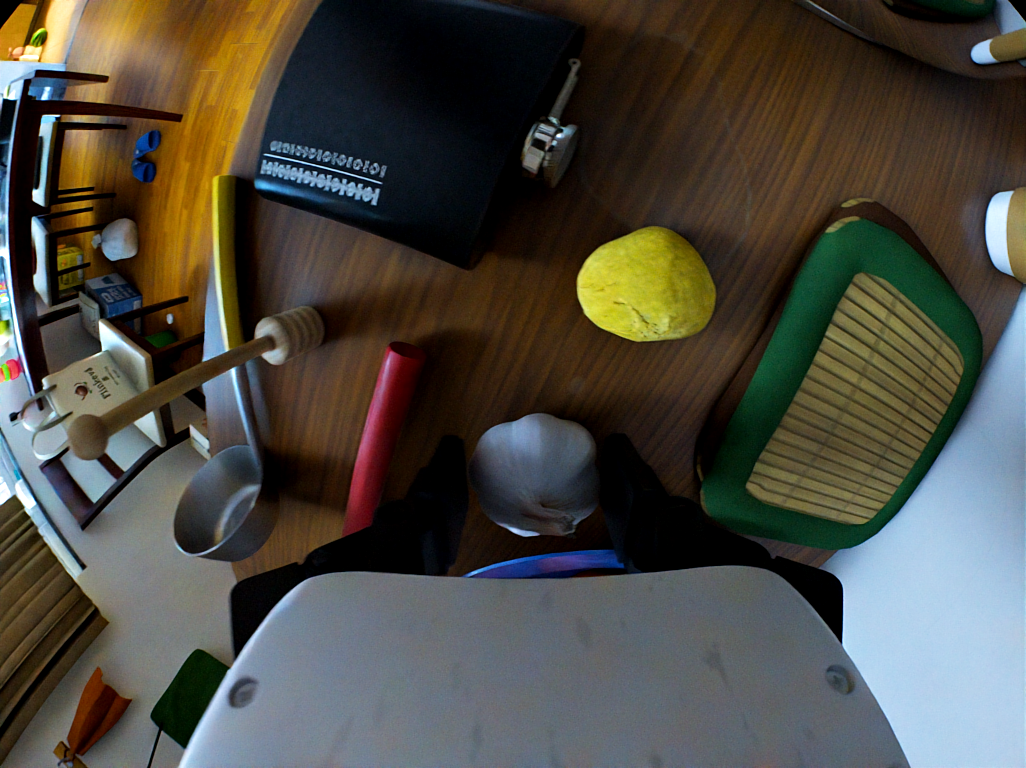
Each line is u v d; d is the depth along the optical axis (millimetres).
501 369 137
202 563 809
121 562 609
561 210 108
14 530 316
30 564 310
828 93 66
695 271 92
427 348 137
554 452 111
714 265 107
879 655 97
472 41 67
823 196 86
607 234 109
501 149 81
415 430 156
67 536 506
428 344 137
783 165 85
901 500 121
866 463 118
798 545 155
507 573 151
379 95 76
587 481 118
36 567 324
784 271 102
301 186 93
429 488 90
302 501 195
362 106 78
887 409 105
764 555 67
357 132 82
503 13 63
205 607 711
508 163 86
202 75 659
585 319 123
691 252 93
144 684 414
